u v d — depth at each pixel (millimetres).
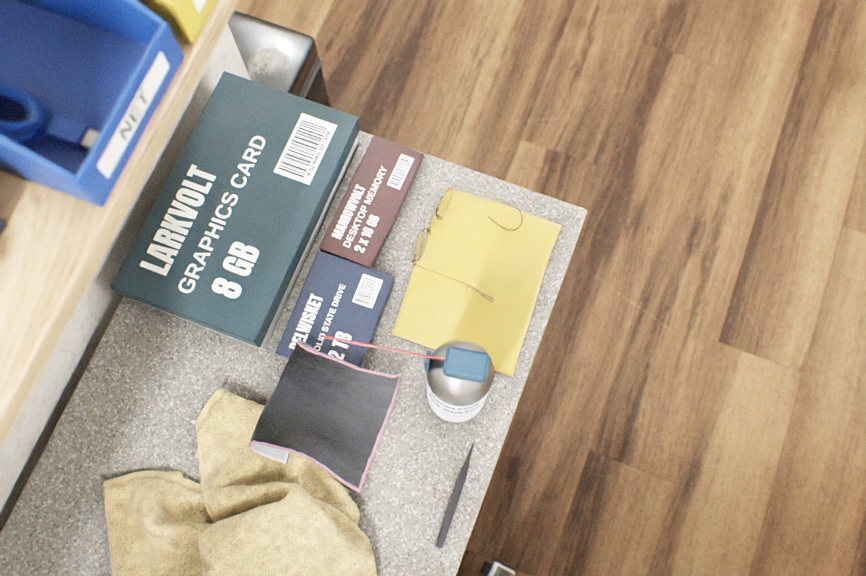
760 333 1713
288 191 946
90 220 471
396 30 1933
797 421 1660
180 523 869
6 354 449
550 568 1584
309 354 912
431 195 1013
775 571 1578
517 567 1585
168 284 916
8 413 446
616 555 1589
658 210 1795
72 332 930
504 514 1613
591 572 1581
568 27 1930
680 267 1756
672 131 1849
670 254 1765
